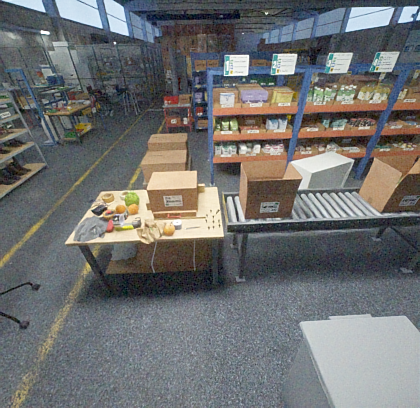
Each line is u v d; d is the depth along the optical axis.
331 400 0.722
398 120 3.376
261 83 5.542
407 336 0.885
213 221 1.689
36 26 11.001
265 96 2.963
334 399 0.718
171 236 1.574
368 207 1.875
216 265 1.852
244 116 3.327
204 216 1.735
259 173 1.838
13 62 9.587
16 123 7.017
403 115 3.398
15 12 9.764
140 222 1.652
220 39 19.829
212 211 1.817
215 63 5.312
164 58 20.611
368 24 23.128
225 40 19.893
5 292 1.855
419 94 3.215
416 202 1.748
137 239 1.555
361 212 1.802
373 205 1.858
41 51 11.323
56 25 12.285
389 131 3.252
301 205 1.913
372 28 22.521
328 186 2.761
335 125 3.186
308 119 3.365
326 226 1.756
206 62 5.595
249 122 3.350
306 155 3.427
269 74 5.829
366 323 0.935
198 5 3.788
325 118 3.311
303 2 3.830
